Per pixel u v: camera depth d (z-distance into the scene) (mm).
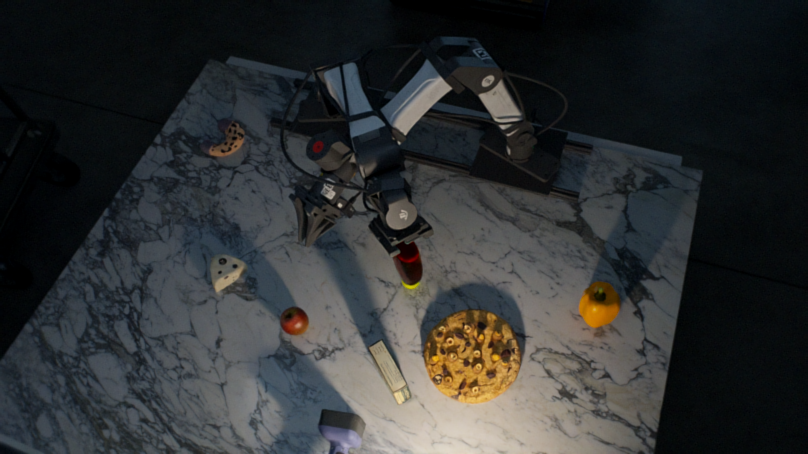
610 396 1246
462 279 1405
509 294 1376
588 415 1231
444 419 1253
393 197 1075
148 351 1389
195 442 1277
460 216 1489
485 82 1187
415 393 1285
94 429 1311
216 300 1437
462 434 1235
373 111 1140
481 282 1397
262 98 1743
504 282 1392
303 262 1466
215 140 1681
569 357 1293
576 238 1430
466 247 1445
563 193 1470
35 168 2250
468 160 1569
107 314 1445
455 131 1620
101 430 1308
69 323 1443
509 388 1272
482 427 1239
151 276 1486
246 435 1274
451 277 1410
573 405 1243
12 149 2204
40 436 1314
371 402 1284
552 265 1402
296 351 1356
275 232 1515
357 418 1200
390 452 1231
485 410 1255
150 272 1491
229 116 1720
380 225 1219
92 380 1366
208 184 1608
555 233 1442
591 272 1384
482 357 1283
